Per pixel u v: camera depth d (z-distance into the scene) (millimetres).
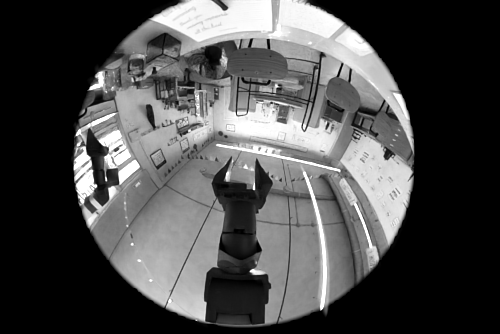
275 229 1953
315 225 1882
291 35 77
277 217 2258
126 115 944
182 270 779
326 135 4127
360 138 1456
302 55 623
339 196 2316
